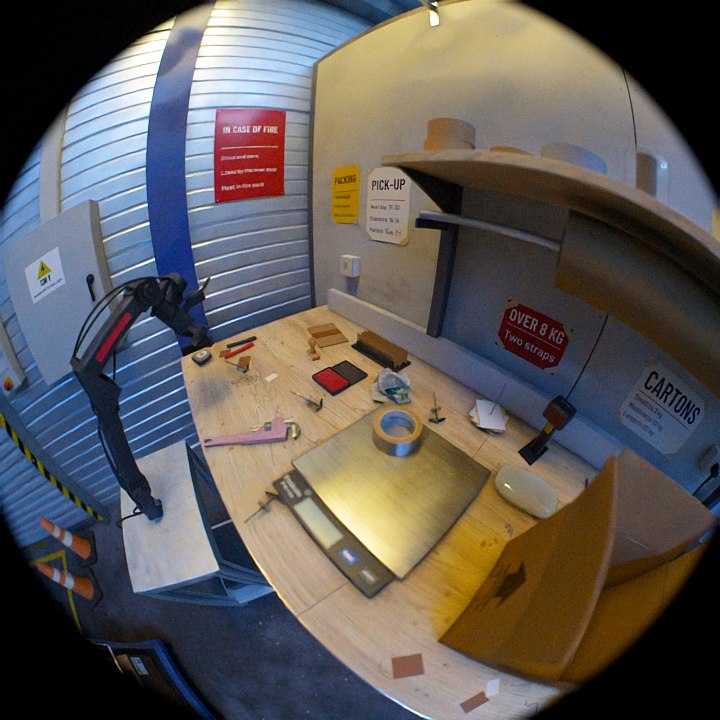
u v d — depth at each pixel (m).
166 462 0.535
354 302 1.025
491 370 0.651
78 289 0.397
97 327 0.517
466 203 0.545
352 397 0.694
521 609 0.122
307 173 0.974
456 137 0.288
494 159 0.229
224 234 0.880
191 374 0.741
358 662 0.160
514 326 0.592
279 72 0.495
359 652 0.178
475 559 0.316
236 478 0.451
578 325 0.440
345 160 0.775
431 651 0.170
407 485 0.421
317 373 0.760
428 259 0.732
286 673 0.356
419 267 0.772
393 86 0.443
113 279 0.579
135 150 0.359
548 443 0.531
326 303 1.301
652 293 0.146
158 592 0.236
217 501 1.126
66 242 0.279
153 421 0.965
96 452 0.690
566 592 0.083
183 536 0.370
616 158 0.163
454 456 0.474
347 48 0.390
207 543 0.377
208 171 0.661
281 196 0.967
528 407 0.585
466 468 0.446
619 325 0.342
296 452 0.530
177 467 0.532
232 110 0.526
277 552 0.330
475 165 0.272
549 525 0.226
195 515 0.429
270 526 0.373
